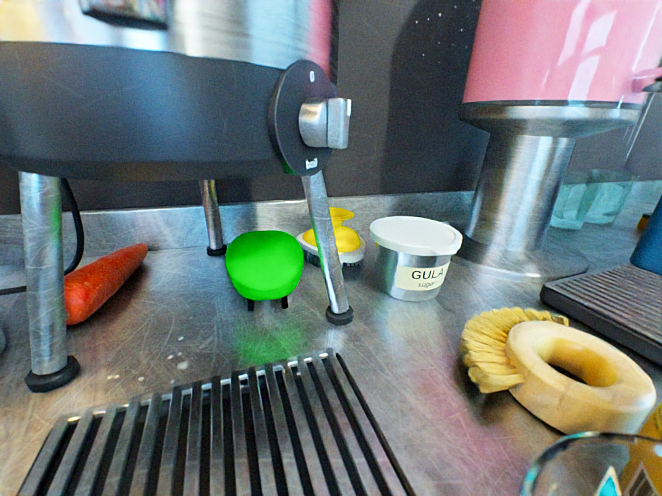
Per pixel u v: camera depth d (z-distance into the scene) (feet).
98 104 0.401
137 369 0.703
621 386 0.587
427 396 0.666
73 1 0.356
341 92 1.399
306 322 0.894
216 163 0.477
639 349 0.809
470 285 1.145
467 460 0.541
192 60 0.412
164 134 0.433
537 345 0.729
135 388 0.654
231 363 0.732
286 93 0.499
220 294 1.016
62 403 0.614
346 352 0.784
